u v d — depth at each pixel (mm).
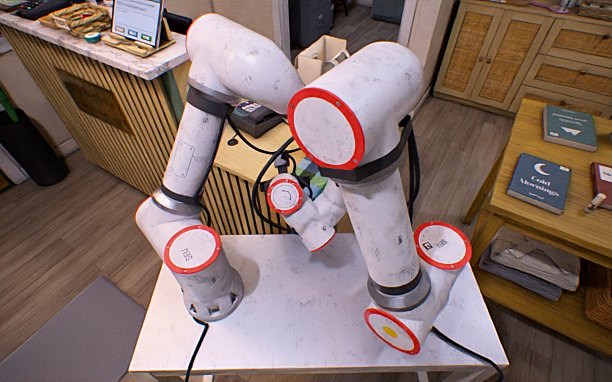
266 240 935
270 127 1312
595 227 930
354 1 4418
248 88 564
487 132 2514
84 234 1900
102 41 1167
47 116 2188
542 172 1053
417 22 2143
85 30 1173
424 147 2401
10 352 1464
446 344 738
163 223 722
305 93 380
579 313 1301
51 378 1382
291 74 570
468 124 2587
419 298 557
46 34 1216
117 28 1146
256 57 544
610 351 1204
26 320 1561
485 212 1655
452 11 2413
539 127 1251
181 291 832
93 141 1905
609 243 893
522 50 2270
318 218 743
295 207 720
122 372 1392
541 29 2134
